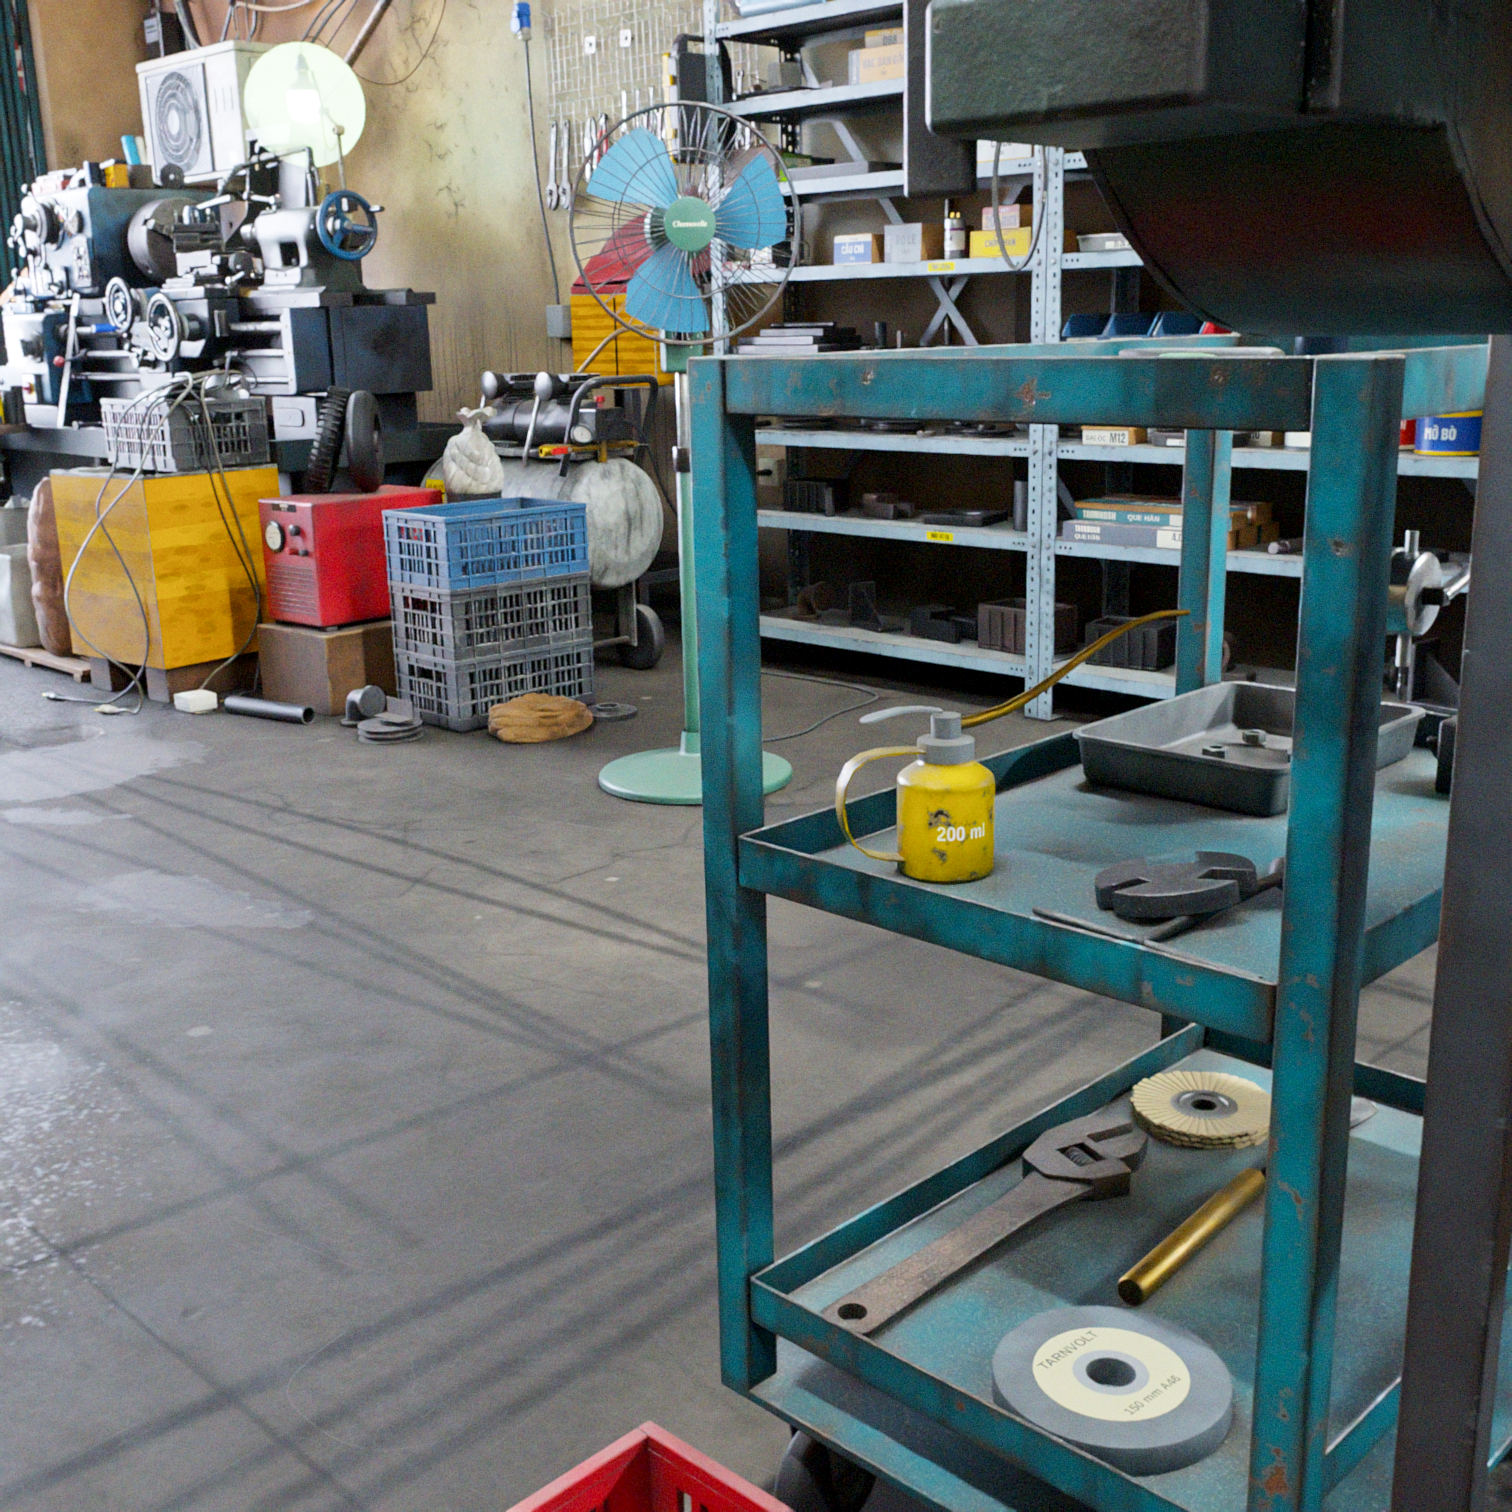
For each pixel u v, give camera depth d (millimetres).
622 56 4700
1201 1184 1337
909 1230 1280
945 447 3767
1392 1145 1392
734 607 1053
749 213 2967
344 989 2302
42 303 5299
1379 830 1166
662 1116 1913
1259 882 1025
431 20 5260
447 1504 1291
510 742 3628
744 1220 1158
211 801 3239
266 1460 1346
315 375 4326
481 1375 1448
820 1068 2026
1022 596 4101
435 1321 1529
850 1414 1162
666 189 2937
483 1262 1623
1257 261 394
